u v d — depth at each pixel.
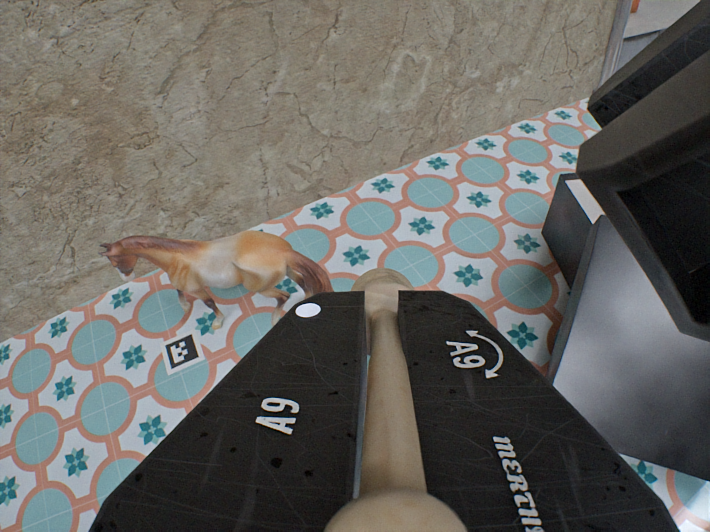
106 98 0.389
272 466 0.056
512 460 0.054
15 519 0.347
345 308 0.092
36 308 0.499
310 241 0.572
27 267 0.457
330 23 0.452
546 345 0.442
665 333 0.330
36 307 0.498
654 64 0.054
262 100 0.479
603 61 0.720
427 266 0.528
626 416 0.325
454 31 0.533
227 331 0.490
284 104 0.496
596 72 0.732
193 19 0.381
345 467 0.056
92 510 0.357
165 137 0.451
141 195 0.482
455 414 0.063
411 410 0.054
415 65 0.544
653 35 1.047
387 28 0.488
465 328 0.083
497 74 0.621
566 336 0.364
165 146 0.458
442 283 0.509
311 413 0.065
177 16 0.371
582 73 0.714
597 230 0.369
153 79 0.402
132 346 0.485
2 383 0.457
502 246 0.538
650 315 0.338
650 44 0.064
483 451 0.056
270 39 0.434
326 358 0.077
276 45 0.442
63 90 0.360
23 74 0.328
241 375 0.074
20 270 0.454
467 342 0.079
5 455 0.393
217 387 0.072
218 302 0.519
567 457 0.053
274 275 0.407
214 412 0.066
